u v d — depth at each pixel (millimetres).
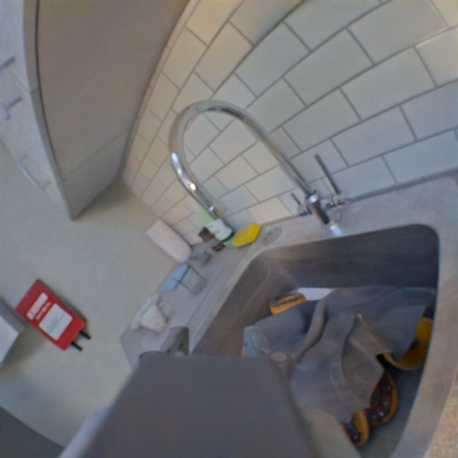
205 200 315
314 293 607
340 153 424
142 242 1147
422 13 151
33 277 829
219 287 653
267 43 326
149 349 670
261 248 637
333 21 243
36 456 468
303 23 269
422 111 269
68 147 448
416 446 111
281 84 379
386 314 329
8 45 145
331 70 310
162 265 1186
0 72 215
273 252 613
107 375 932
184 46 400
